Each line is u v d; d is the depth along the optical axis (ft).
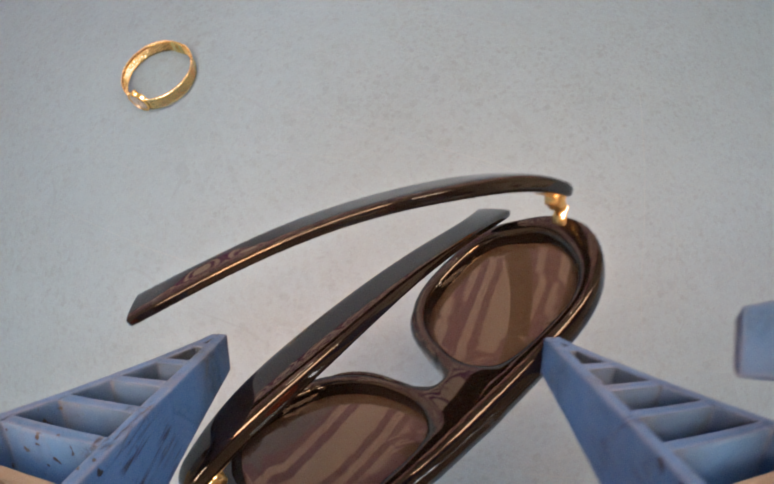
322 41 1.197
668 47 1.203
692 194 1.088
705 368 0.978
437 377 0.987
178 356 0.363
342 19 1.215
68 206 1.089
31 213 1.086
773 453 0.218
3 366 0.978
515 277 0.540
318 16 1.220
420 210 1.079
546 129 1.129
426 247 0.470
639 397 0.307
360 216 0.384
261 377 0.369
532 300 0.505
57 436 0.211
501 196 1.086
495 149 1.116
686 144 1.123
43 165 1.121
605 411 0.290
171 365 0.340
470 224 0.518
